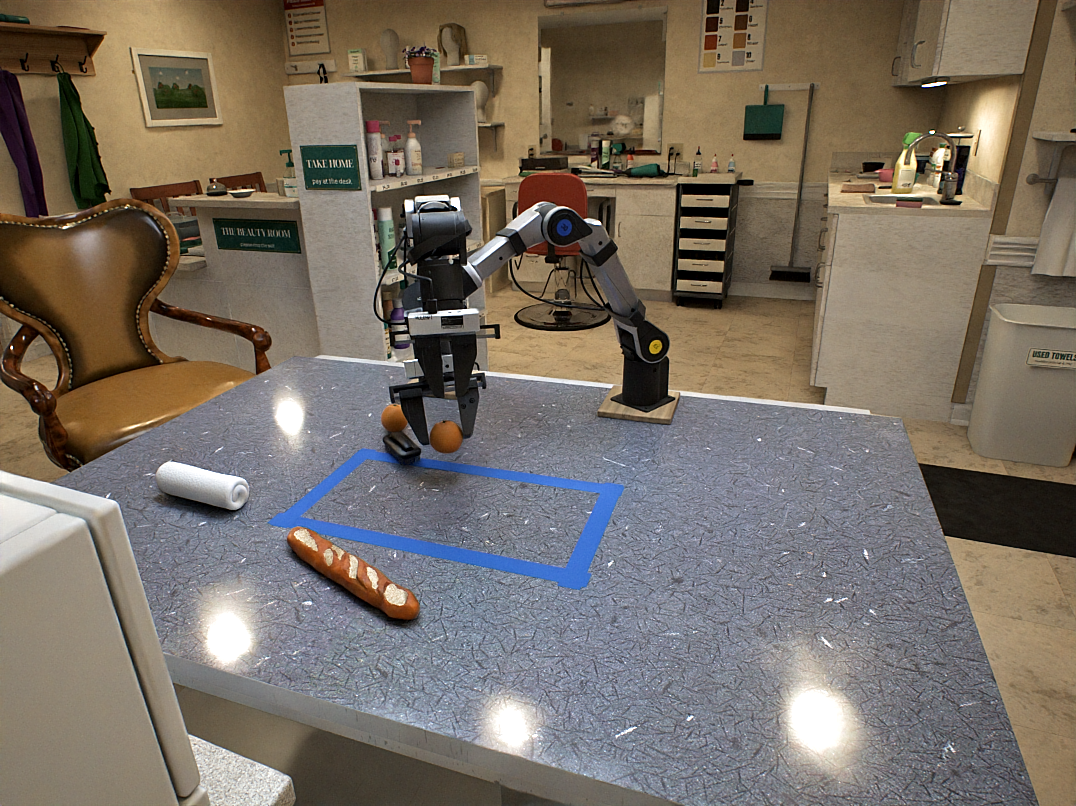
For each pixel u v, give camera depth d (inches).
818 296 149.64
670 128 192.17
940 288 111.21
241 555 35.77
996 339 101.31
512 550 35.53
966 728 24.52
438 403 53.83
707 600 31.47
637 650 28.69
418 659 28.58
